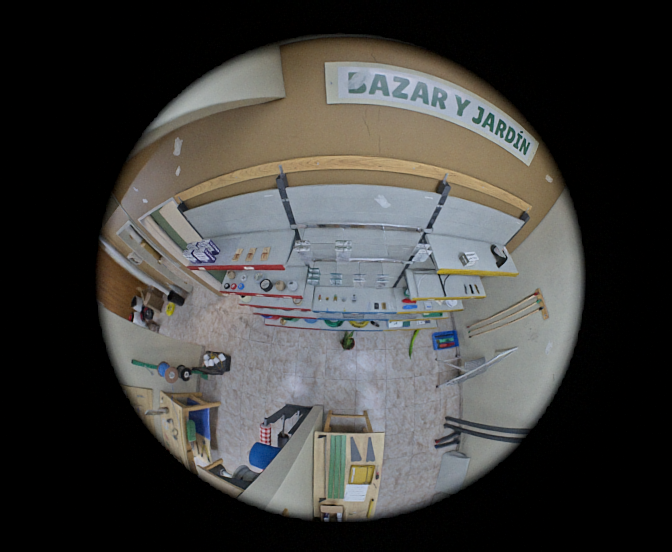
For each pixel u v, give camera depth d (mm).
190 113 94
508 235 805
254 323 2281
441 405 1551
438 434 1308
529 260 837
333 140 562
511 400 700
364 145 577
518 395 642
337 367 1959
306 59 209
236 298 2507
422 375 1826
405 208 794
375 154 613
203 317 2302
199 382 1680
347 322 2163
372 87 324
